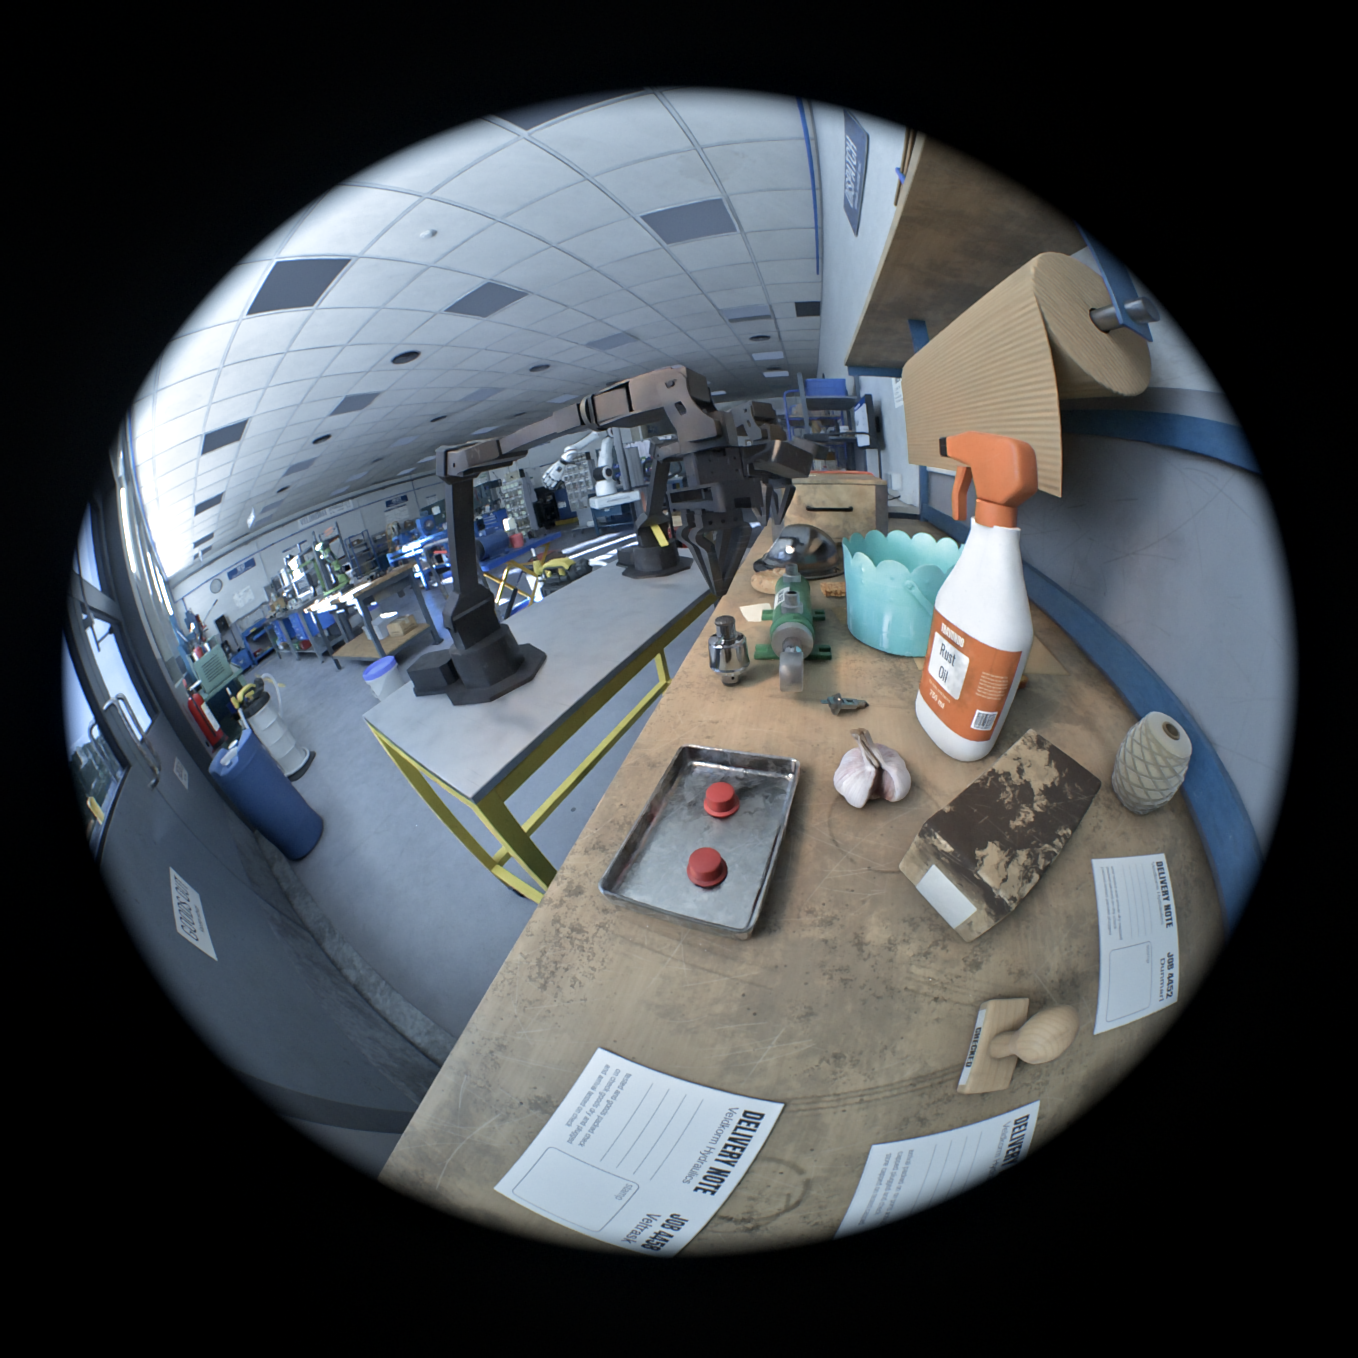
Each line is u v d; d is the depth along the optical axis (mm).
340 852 1164
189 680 1543
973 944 139
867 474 919
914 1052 94
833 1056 108
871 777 237
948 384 316
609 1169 51
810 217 971
